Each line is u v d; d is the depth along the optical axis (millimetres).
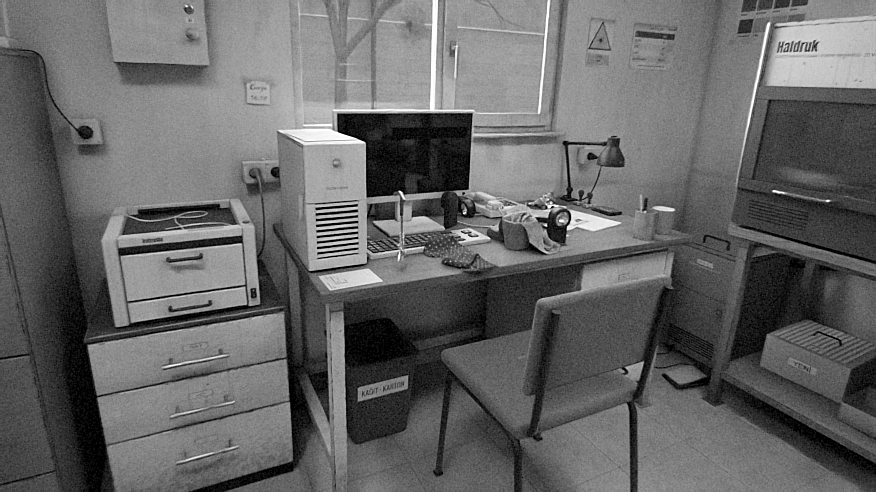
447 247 1614
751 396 2197
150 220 1518
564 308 1134
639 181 2698
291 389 2098
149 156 1645
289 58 1754
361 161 1387
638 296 1242
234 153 1758
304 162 1320
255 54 1703
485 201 2173
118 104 1569
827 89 1577
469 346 1598
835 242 1618
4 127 1092
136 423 1400
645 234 1803
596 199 2592
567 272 1796
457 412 2033
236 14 1646
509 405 1312
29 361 1098
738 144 2599
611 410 2074
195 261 1373
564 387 1397
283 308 1506
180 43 1523
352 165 1378
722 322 2061
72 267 1570
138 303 1337
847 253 1638
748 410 2100
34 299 1163
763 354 2117
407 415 1901
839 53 1555
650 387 2241
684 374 2283
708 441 1909
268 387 1549
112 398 1353
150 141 1634
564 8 2224
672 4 2467
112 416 1366
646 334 1319
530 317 2024
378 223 1871
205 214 1604
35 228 1233
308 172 1330
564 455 1815
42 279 1243
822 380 1934
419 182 1858
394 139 1767
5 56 1153
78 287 1621
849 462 1821
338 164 1356
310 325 2065
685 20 2534
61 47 1469
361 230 1443
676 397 2174
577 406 1321
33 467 1159
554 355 1181
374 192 1788
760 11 2434
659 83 2570
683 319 2458
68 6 1451
